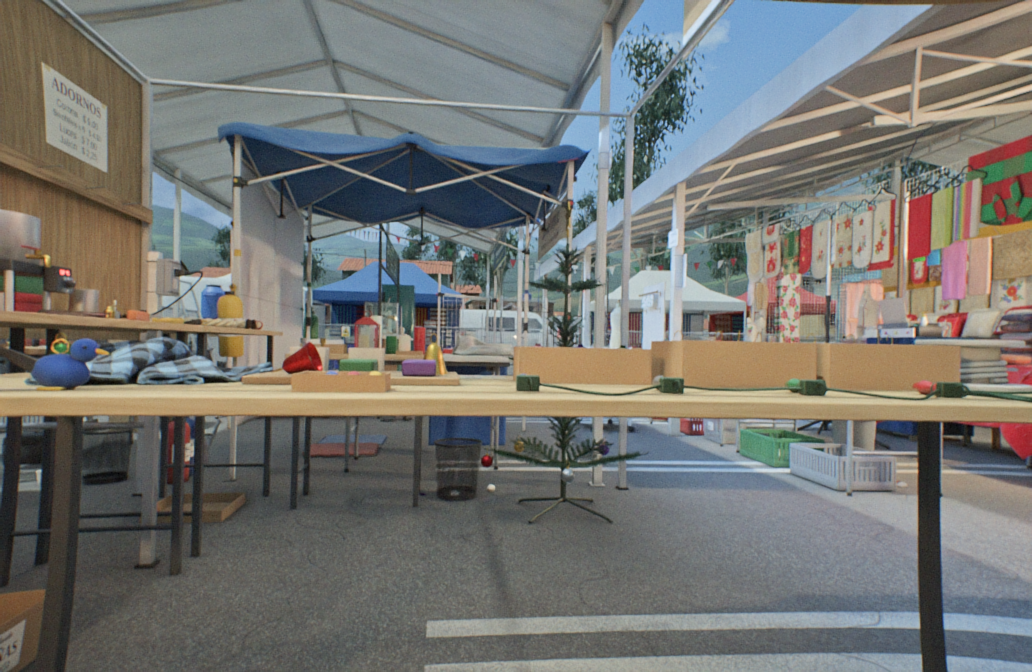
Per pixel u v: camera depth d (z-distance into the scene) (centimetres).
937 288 866.5
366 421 645.2
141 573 222.5
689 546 261.1
